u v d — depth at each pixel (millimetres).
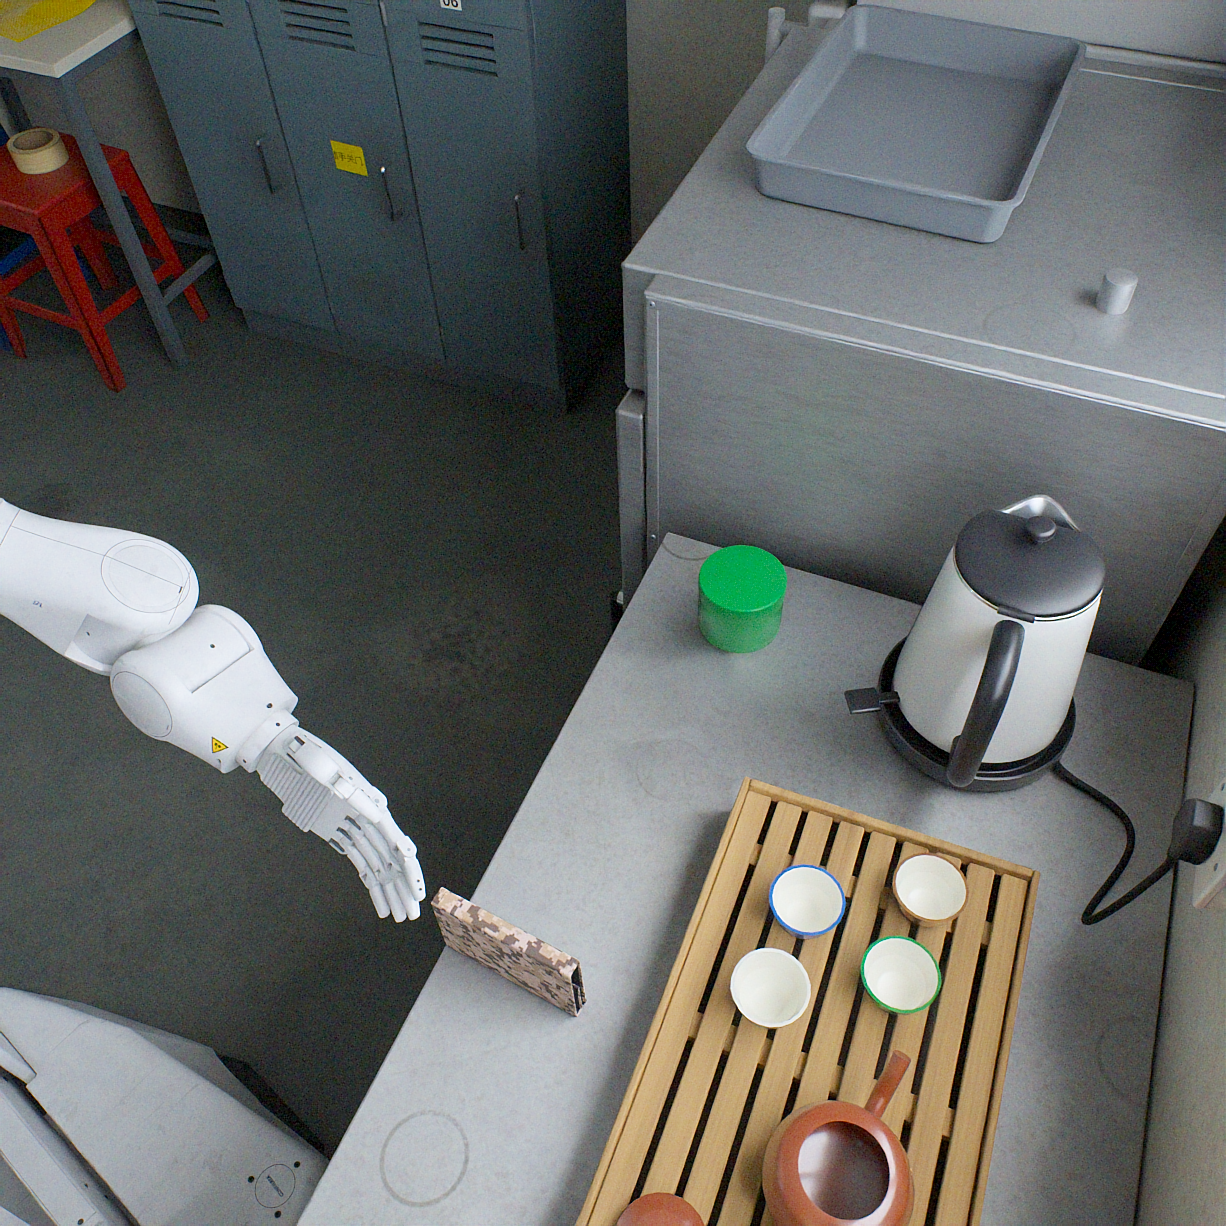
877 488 1072
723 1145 764
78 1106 1234
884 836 912
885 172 1124
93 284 2895
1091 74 1259
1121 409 904
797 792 994
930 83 1243
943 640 917
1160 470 934
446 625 2148
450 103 2024
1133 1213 776
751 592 1054
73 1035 1284
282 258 2494
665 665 1086
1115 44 1295
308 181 2296
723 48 2187
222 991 1698
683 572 1163
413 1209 785
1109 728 1031
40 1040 1281
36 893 1806
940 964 885
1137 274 1012
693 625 1117
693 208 1094
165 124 2909
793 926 858
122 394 2608
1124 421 913
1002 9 1314
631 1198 782
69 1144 1282
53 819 1892
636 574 1327
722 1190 784
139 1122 1223
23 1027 1291
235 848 1852
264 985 1703
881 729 1035
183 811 1898
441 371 2595
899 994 823
